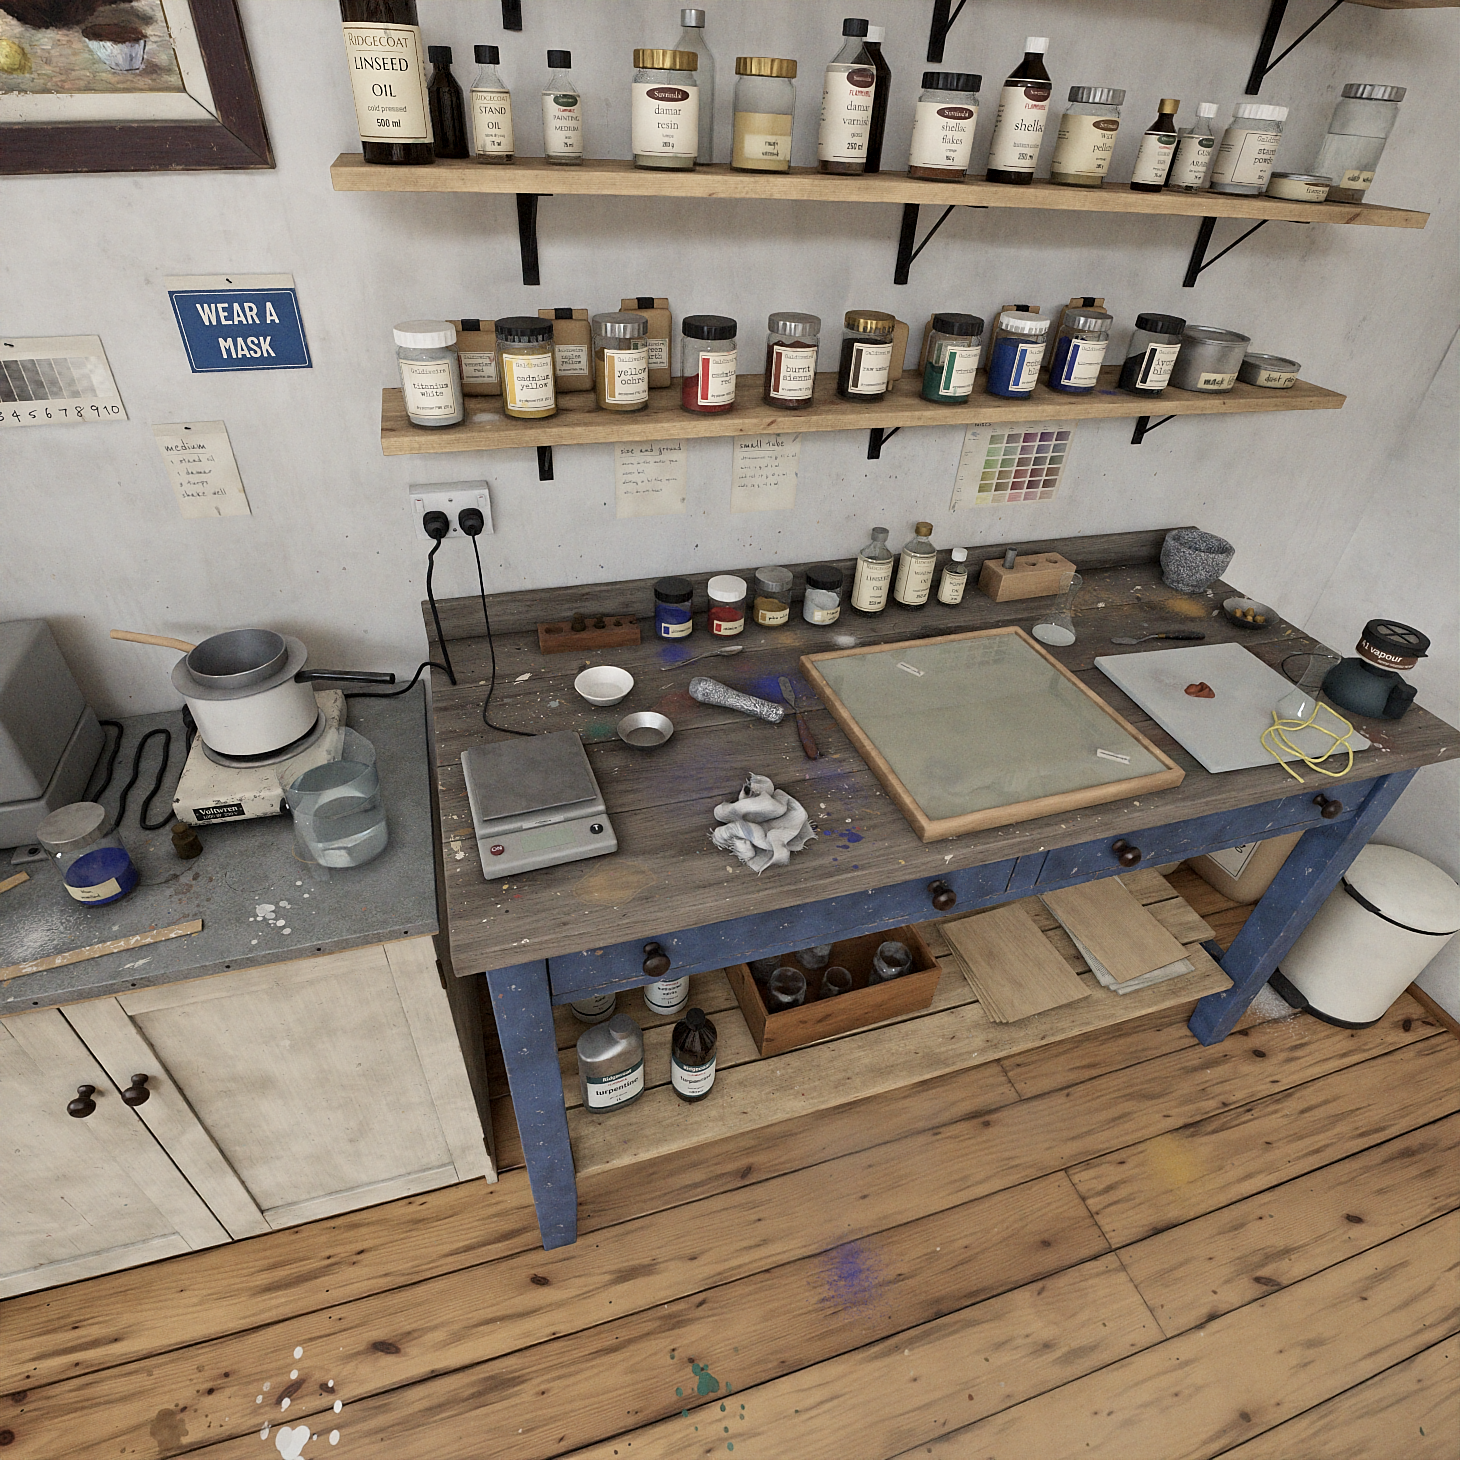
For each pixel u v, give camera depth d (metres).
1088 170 1.125
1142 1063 1.816
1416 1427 1.304
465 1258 1.449
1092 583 1.690
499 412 1.109
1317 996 1.903
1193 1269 1.487
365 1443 1.238
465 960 0.907
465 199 1.074
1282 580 2.009
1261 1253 1.512
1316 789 1.250
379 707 1.377
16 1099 1.048
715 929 1.074
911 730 1.229
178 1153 1.195
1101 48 1.187
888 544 1.600
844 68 0.981
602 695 1.290
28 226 0.956
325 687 1.426
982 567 1.624
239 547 1.248
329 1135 1.290
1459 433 1.733
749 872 1.019
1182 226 1.390
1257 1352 1.385
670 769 1.165
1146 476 1.690
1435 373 1.759
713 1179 1.580
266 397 1.141
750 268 1.230
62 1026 0.988
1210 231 1.401
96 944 0.980
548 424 1.078
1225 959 1.747
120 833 1.124
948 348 1.189
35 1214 1.195
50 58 0.869
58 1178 1.162
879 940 1.766
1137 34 1.190
